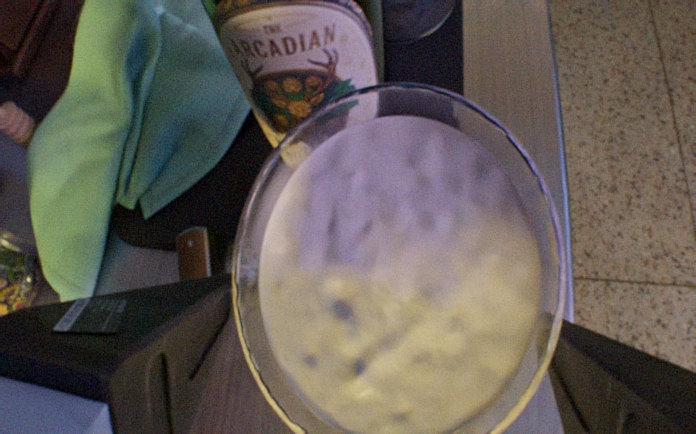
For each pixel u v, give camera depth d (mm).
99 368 50
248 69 121
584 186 1087
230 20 105
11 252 221
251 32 106
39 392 50
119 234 233
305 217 111
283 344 104
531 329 92
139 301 76
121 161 239
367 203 108
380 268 103
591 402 74
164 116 230
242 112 233
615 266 1001
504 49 228
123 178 230
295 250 109
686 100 1105
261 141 233
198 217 225
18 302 225
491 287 97
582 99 1174
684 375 67
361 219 108
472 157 105
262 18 102
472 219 102
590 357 76
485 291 97
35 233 234
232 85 233
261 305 107
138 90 247
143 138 237
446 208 103
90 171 232
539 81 217
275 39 107
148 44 253
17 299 224
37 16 321
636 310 955
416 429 93
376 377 97
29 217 260
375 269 103
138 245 230
